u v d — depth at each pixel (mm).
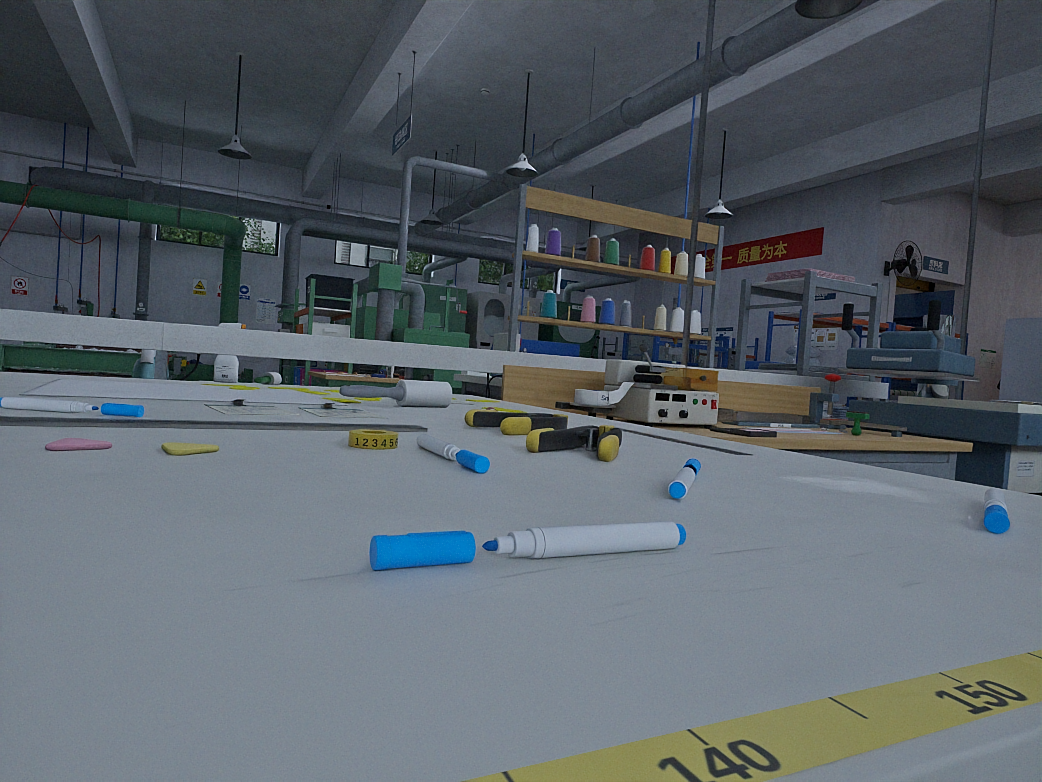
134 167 9873
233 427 703
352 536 313
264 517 337
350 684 171
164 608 212
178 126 9223
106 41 6730
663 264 2719
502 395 2065
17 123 9233
